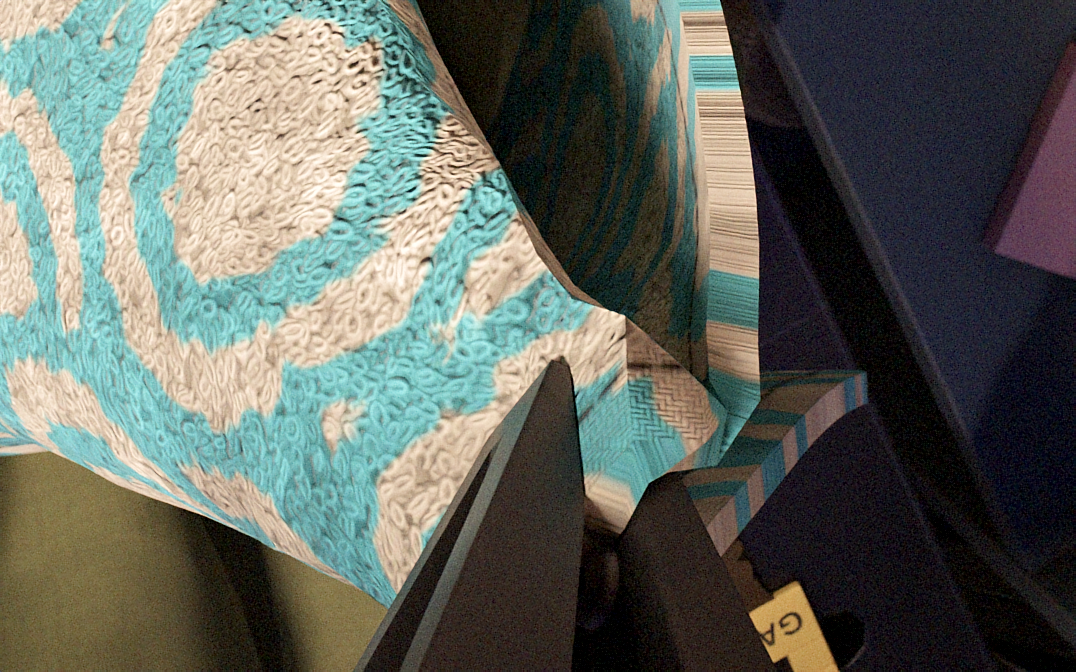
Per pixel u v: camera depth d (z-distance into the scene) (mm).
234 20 204
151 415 203
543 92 304
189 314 194
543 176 293
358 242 179
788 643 421
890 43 726
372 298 176
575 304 161
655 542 146
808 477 416
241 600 386
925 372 776
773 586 420
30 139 226
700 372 167
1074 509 791
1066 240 750
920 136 737
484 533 139
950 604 431
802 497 417
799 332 407
